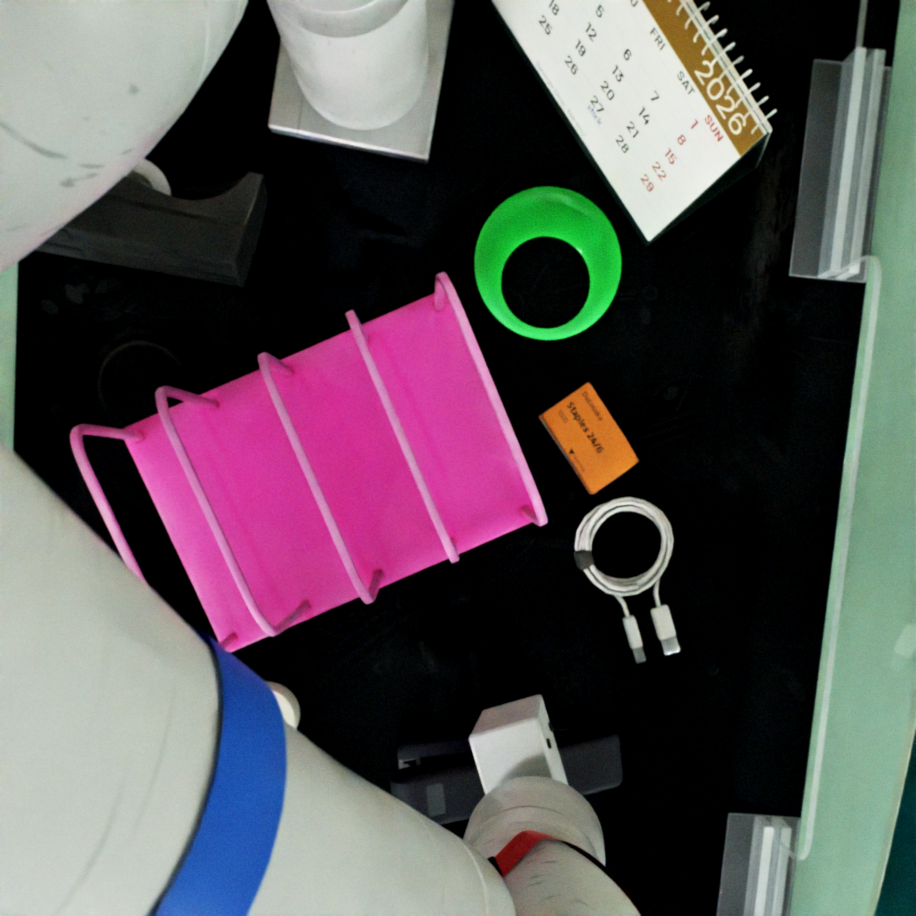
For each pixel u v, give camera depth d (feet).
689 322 2.333
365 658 2.395
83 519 2.327
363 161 2.258
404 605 2.384
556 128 2.268
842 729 2.496
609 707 2.436
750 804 2.482
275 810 0.636
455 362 2.264
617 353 2.334
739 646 2.432
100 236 2.078
